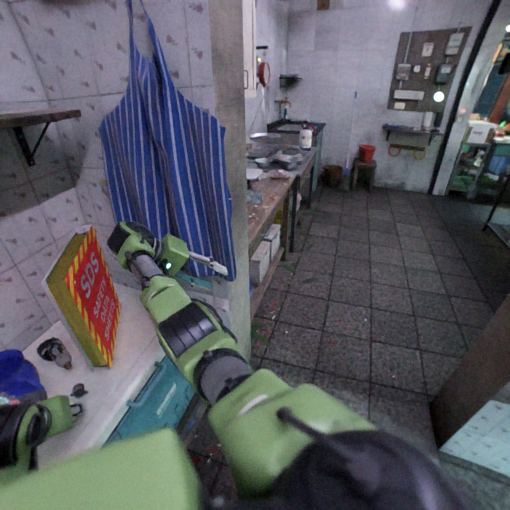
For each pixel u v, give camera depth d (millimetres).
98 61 663
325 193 3670
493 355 852
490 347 875
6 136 697
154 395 750
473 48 2733
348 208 3251
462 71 2876
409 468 123
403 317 1751
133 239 553
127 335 785
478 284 2001
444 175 3514
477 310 1763
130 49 591
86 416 573
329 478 128
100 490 91
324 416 181
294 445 167
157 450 103
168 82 609
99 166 855
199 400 1021
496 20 2614
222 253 813
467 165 3445
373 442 142
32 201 800
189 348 366
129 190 836
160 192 816
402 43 2917
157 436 107
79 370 676
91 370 670
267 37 2558
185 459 115
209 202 750
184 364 321
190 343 373
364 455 127
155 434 108
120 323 826
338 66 3277
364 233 2730
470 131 3197
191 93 639
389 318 1752
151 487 92
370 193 3682
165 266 628
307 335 1666
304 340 1634
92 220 1007
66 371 671
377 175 3849
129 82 638
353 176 3899
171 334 376
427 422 1167
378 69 3145
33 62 727
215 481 1006
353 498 116
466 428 937
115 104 717
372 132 3569
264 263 1888
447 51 2790
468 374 971
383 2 2795
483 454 984
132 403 626
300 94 3619
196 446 1123
